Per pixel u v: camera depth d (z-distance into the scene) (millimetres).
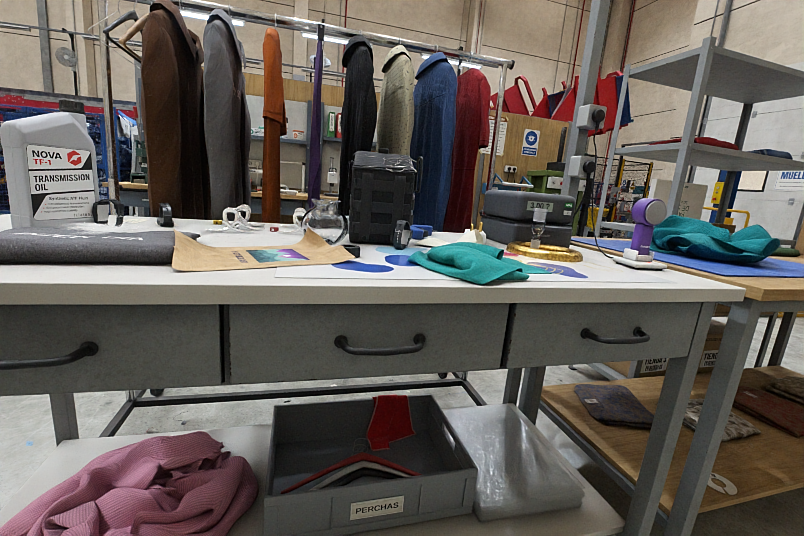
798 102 5029
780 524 1247
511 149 4295
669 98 12390
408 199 876
